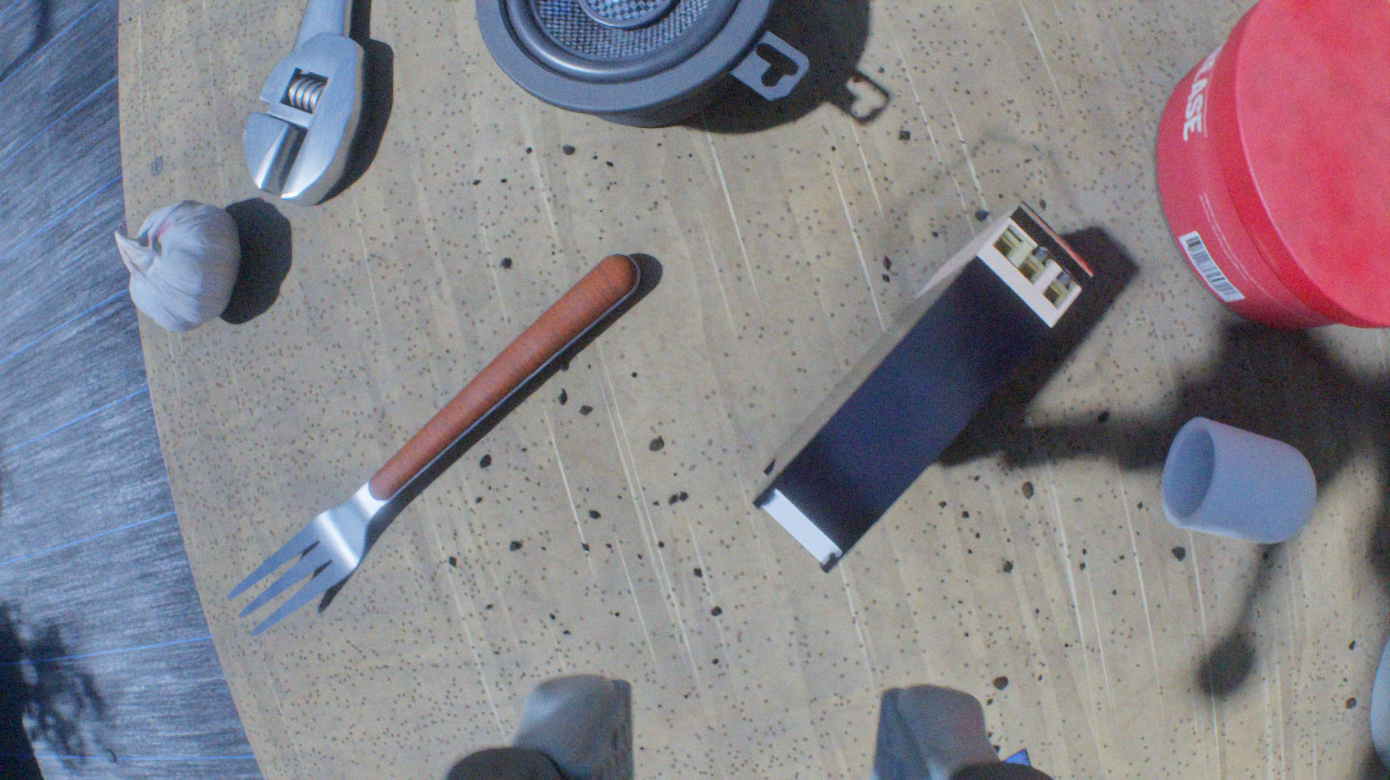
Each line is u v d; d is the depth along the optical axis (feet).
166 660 4.075
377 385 0.863
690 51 0.657
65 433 4.183
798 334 0.806
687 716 0.821
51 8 4.270
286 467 0.879
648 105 0.660
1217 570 0.749
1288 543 0.737
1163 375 0.758
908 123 0.791
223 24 0.897
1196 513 0.617
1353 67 0.528
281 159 0.845
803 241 0.805
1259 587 0.742
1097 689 0.766
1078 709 0.769
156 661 4.088
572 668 0.836
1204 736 0.748
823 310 0.803
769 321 0.809
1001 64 0.777
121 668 4.137
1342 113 0.532
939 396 0.507
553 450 0.837
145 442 4.074
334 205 0.870
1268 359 0.741
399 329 0.859
